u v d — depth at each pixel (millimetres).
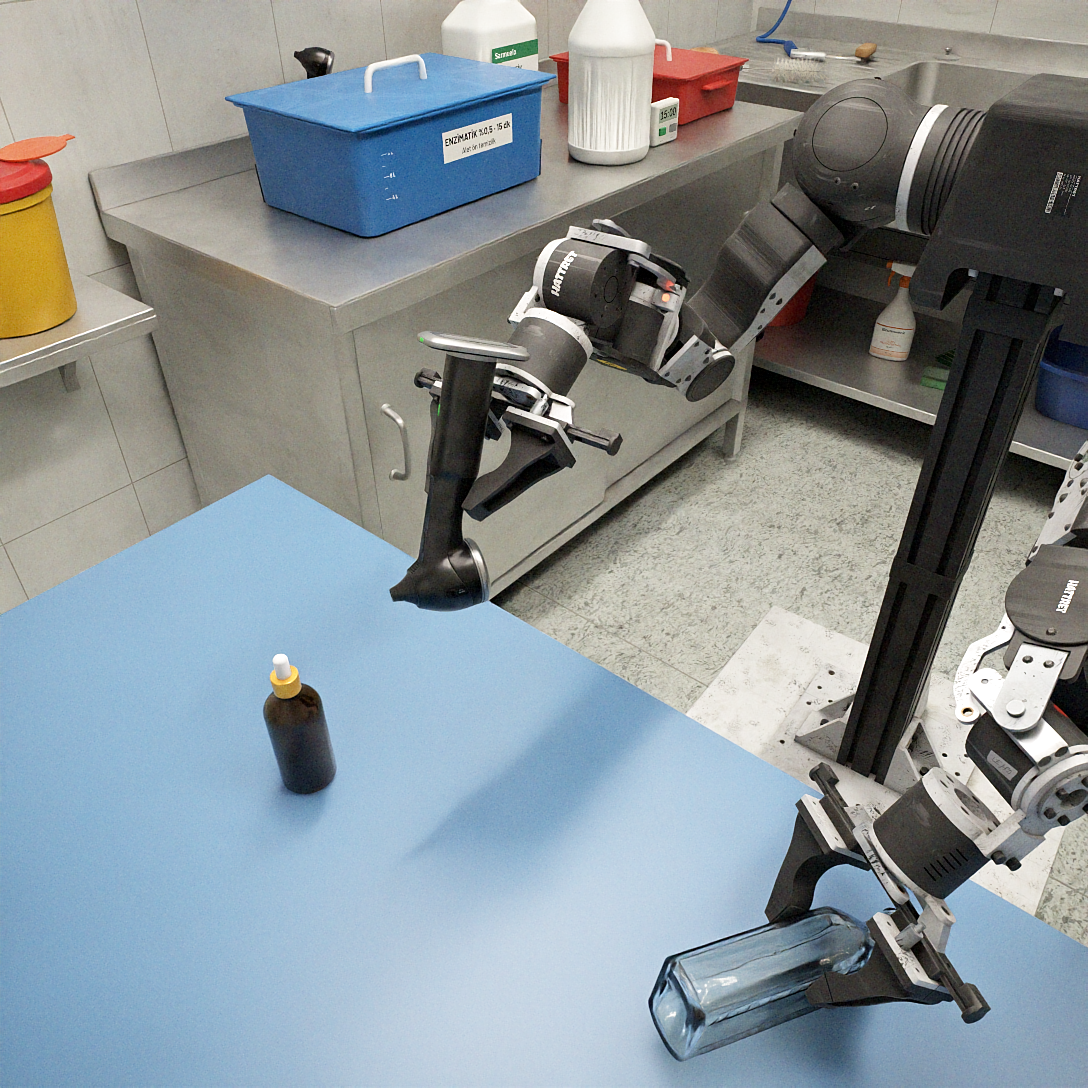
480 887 673
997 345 775
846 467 2526
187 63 1543
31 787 746
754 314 832
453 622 896
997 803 1104
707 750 771
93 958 633
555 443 613
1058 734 497
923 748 1116
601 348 704
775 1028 594
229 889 673
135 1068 577
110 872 685
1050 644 516
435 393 655
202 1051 585
